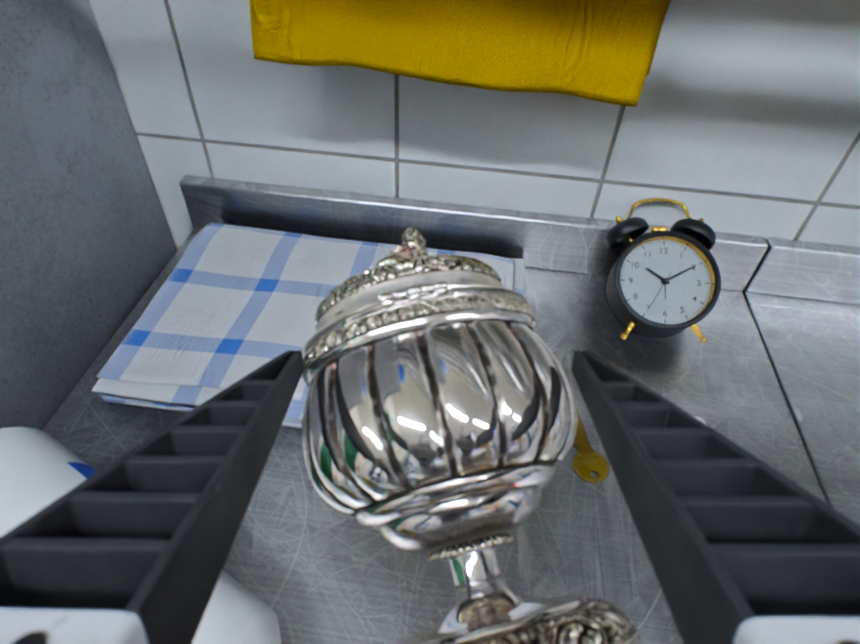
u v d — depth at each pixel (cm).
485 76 40.3
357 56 41.0
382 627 34.0
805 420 46.3
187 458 11.4
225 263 53.7
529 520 39.2
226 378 43.6
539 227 55.6
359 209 57.1
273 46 40.9
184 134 56.0
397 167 55.3
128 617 7.7
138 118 55.4
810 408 47.2
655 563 10.6
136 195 57.7
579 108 48.7
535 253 57.9
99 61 50.0
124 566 9.1
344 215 57.9
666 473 11.2
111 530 10.4
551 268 59.0
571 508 40.0
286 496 39.9
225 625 26.4
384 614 34.5
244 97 52.3
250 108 53.0
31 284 45.4
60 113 46.2
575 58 39.2
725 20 42.5
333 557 36.9
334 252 55.5
